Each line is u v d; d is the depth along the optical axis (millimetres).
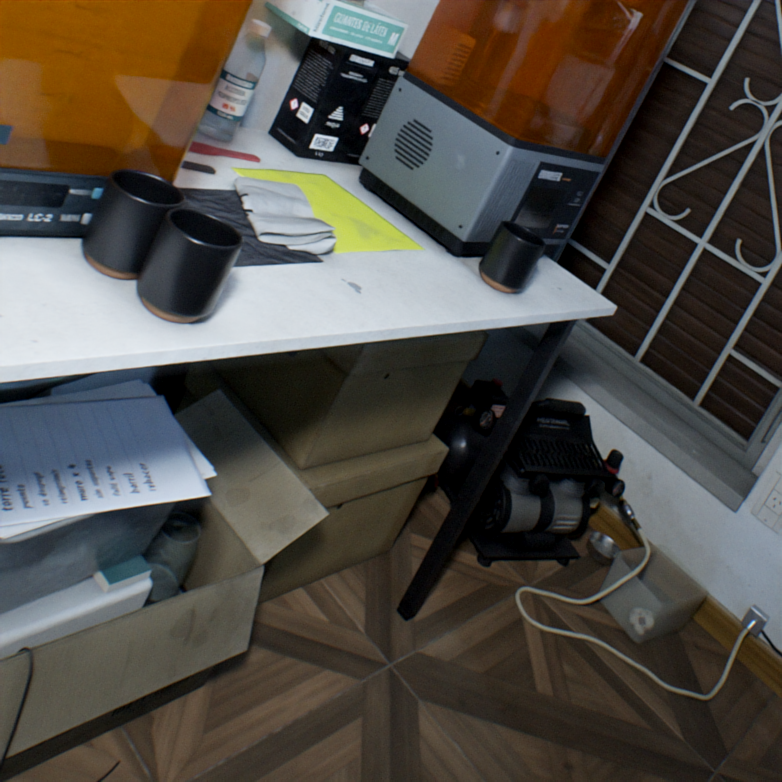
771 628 2035
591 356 2509
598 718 1683
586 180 1635
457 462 2024
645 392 2440
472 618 1784
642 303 2554
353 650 1569
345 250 1272
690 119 2512
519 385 1607
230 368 1661
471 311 1277
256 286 1044
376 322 1100
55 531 1296
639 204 2597
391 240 1397
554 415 2100
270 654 1481
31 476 1133
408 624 1687
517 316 1345
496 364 2539
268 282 1068
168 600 1189
